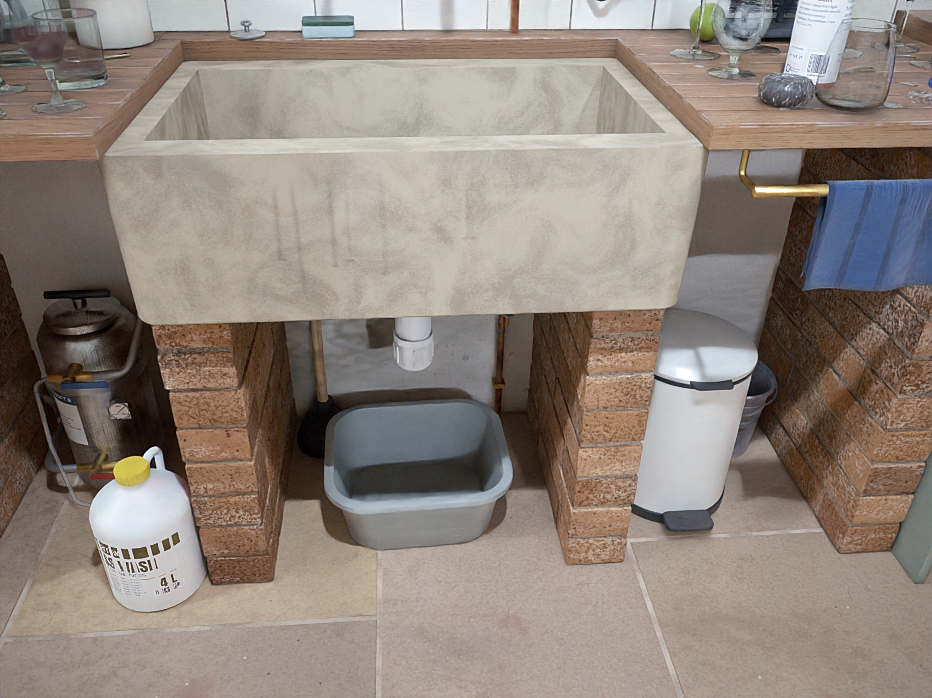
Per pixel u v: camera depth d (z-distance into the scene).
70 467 1.612
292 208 1.051
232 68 1.356
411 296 1.139
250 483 1.365
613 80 1.345
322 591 1.487
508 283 1.141
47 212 1.584
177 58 1.347
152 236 1.056
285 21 1.428
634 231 1.112
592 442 1.383
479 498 1.482
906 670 1.362
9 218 1.584
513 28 1.445
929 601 1.485
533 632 1.416
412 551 1.572
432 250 1.102
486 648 1.388
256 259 1.087
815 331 1.638
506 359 1.866
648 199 1.087
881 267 1.083
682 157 1.057
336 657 1.369
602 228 1.105
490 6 1.444
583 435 1.372
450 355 1.847
